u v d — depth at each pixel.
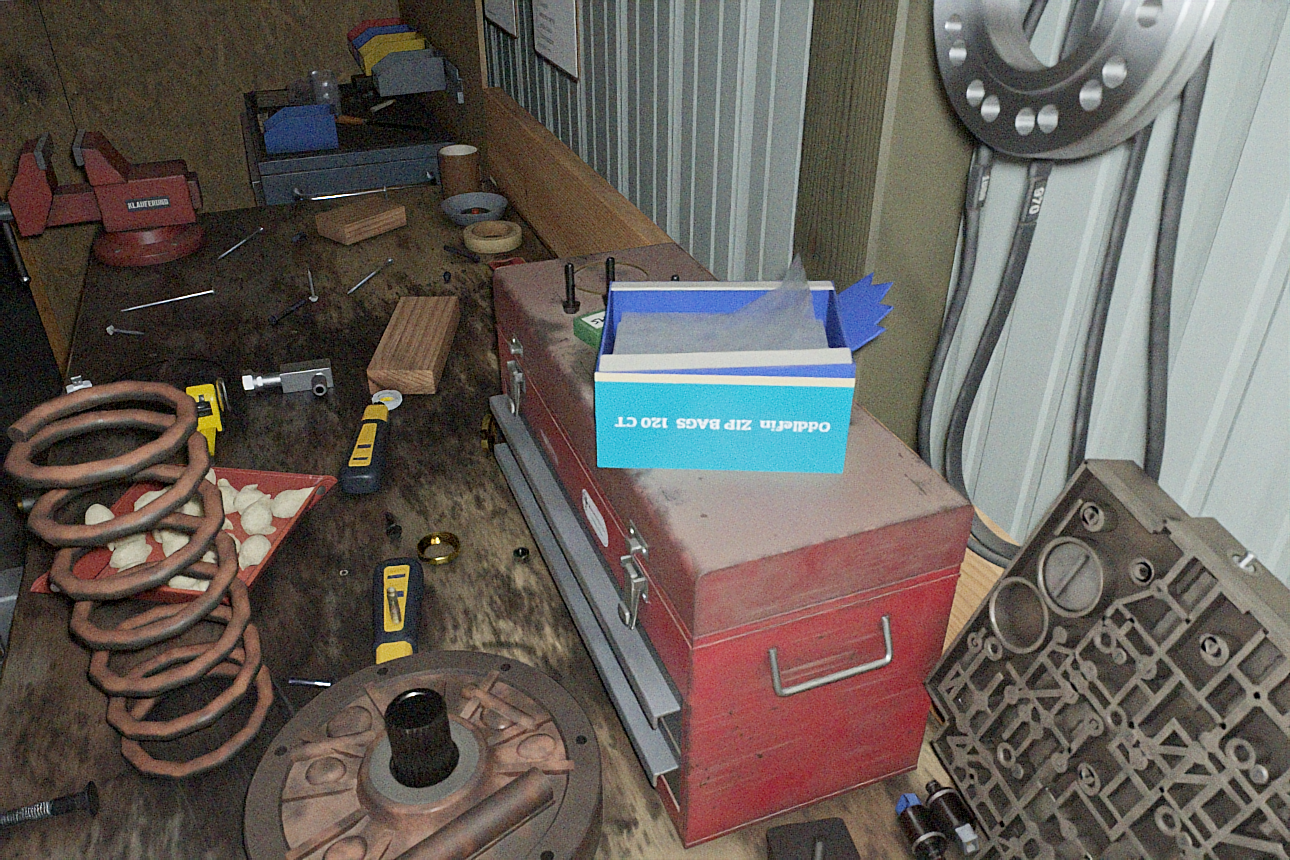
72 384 1.316
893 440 0.745
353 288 1.649
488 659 0.843
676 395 0.681
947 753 0.734
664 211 1.611
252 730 0.834
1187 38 0.444
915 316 0.951
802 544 0.640
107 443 1.254
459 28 2.150
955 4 0.567
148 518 0.689
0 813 0.772
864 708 0.754
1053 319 0.835
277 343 1.489
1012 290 0.666
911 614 0.717
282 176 2.207
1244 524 0.699
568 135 2.023
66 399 0.732
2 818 0.768
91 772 0.824
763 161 1.262
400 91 2.318
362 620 0.978
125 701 0.825
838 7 0.867
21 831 0.777
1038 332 0.855
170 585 0.966
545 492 0.928
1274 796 0.519
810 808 0.793
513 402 0.999
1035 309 0.853
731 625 0.651
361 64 2.537
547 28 1.523
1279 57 0.611
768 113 1.226
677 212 1.593
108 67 2.672
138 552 1.028
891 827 0.778
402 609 0.946
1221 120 0.674
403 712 0.720
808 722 0.737
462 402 1.339
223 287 1.665
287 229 1.895
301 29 2.794
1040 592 0.656
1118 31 0.467
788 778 0.764
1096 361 0.615
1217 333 0.689
